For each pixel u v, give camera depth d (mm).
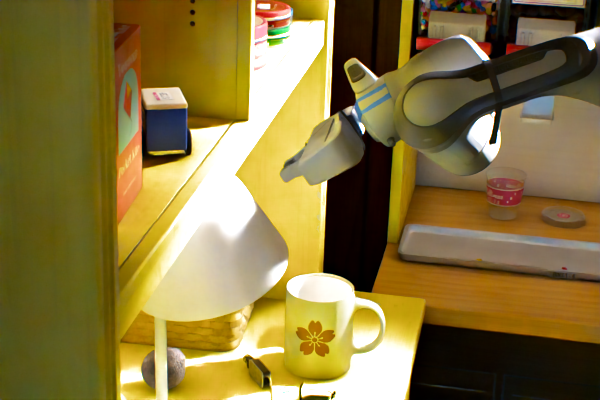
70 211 931
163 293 1498
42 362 982
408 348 1940
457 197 2583
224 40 1422
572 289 2197
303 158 1732
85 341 967
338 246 2775
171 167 1304
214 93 1446
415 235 2386
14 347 982
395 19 2576
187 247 1471
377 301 2087
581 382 2737
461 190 2620
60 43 887
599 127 2522
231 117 1452
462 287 2192
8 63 900
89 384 980
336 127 1733
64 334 969
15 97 908
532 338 2724
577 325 2084
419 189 2618
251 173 2016
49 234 941
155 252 1117
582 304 2144
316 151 1709
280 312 2040
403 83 1731
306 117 1965
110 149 949
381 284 2194
